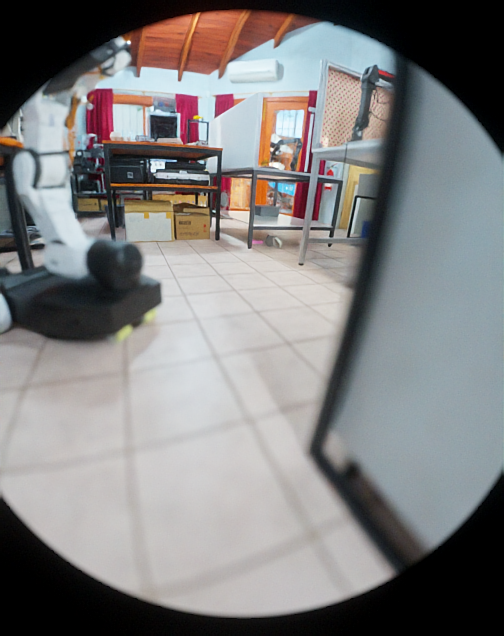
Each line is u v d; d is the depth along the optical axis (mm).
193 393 761
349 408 507
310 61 3727
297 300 1457
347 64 3551
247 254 2378
